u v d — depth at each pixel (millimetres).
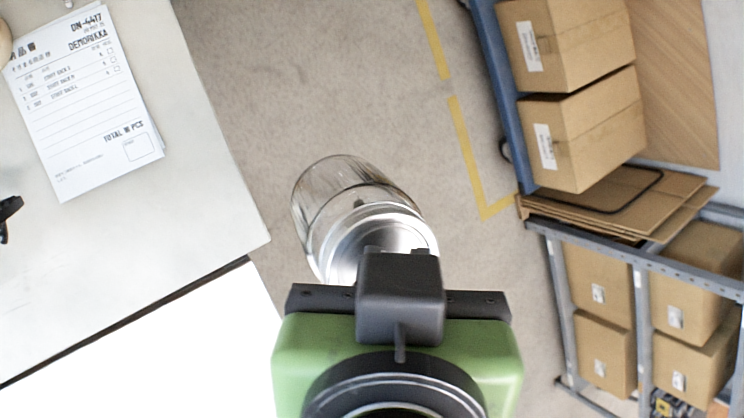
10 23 347
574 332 1896
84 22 373
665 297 1360
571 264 1737
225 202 467
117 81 397
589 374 1907
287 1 1269
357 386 155
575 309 1864
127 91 403
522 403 2050
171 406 491
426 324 171
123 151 411
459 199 1651
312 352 174
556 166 1434
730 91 1208
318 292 210
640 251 1366
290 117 1344
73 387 440
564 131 1336
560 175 1436
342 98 1398
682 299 1297
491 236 1748
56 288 410
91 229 416
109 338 449
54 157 386
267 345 526
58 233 403
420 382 153
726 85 1212
